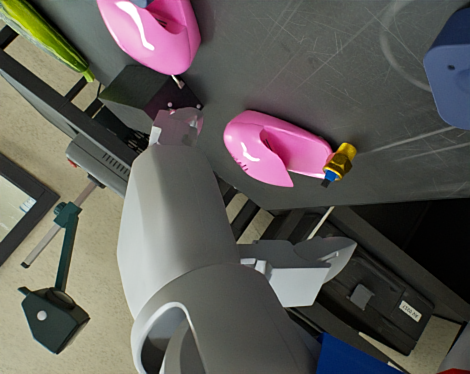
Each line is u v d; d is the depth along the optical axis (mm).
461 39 172
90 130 870
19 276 1398
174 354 108
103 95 559
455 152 279
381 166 364
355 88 290
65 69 1522
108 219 1491
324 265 185
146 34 322
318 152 404
